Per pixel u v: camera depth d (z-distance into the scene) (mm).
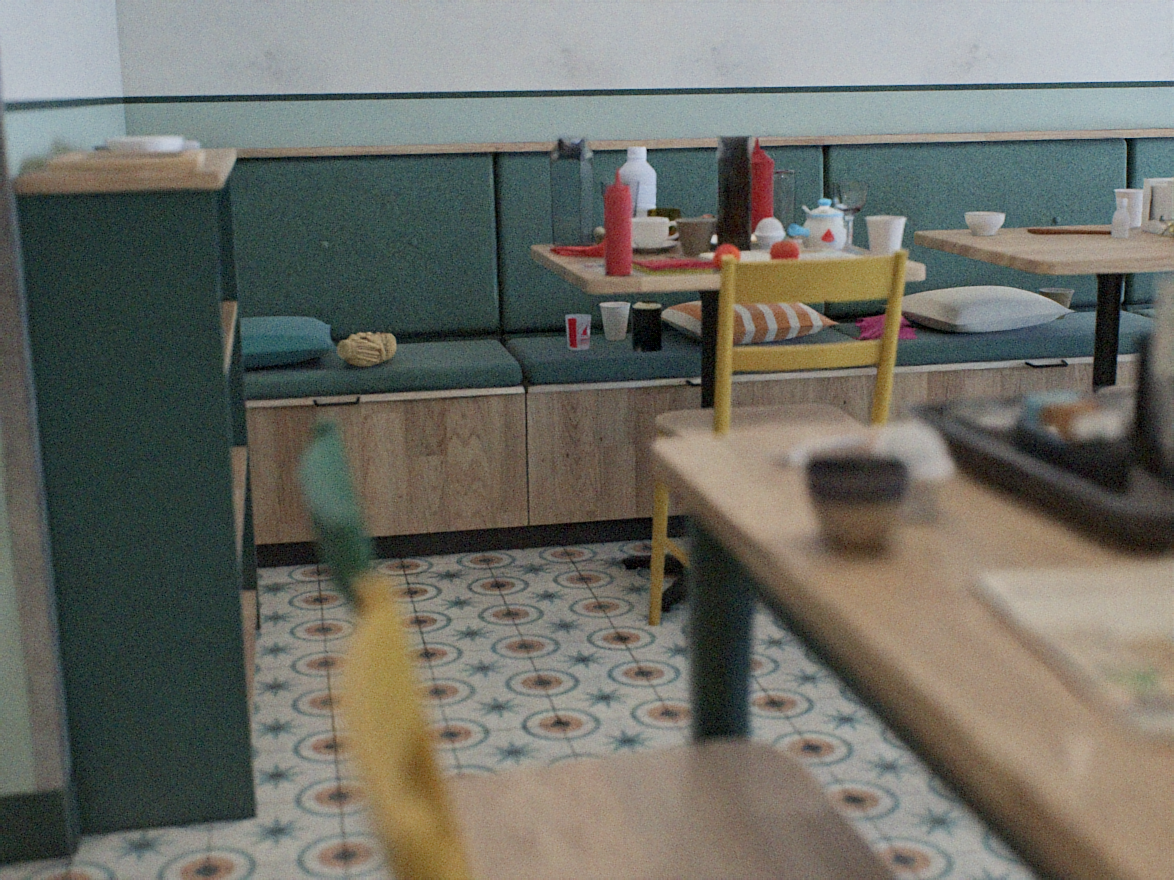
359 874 2223
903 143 4141
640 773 1484
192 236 2187
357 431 3592
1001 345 3861
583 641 3144
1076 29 4216
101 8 3395
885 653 991
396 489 3641
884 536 1192
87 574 2261
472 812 1409
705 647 1554
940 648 996
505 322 3980
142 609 2289
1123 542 1196
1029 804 803
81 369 2196
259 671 3007
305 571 3628
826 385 3803
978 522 1279
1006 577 1117
